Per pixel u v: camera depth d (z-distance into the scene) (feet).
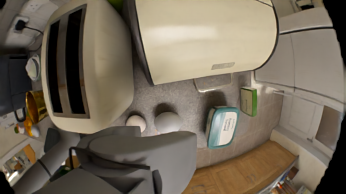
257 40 0.560
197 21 0.494
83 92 0.444
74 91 0.501
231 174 3.667
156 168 0.254
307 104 2.365
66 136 0.665
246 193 2.303
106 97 0.505
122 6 0.843
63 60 0.412
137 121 1.020
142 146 0.262
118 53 0.649
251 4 0.438
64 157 0.532
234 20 0.489
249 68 0.862
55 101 0.481
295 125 3.191
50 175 0.313
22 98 0.722
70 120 0.468
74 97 0.498
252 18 0.475
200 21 0.495
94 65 0.431
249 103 0.978
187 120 1.152
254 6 0.441
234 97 1.133
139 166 0.221
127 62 0.838
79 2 0.364
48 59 0.412
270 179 2.227
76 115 0.461
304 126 2.406
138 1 0.436
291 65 1.944
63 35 0.389
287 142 3.239
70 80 0.469
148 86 1.080
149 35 0.520
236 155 4.882
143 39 0.529
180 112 1.134
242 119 1.187
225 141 0.985
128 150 0.236
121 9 0.862
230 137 0.980
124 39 0.757
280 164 2.579
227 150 4.754
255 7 0.442
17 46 0.608
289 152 2.814
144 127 1.058
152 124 1.146
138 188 0.183
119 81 0.664
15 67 0.555
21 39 0.588
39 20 0.628
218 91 1.113
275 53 2.596
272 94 4.371
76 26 0.465
